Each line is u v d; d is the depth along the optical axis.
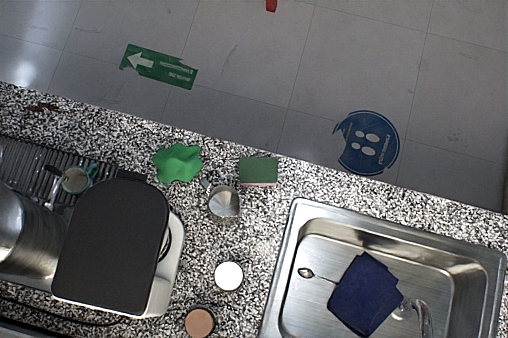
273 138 2.320
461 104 2.362
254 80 2.386
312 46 2.429
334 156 2.301
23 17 2.459
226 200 1.334
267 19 2.461
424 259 1.427
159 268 1.256
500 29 2.453
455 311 1.409
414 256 1.426
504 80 2.391
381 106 2.358
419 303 0.992
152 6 2.476
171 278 1.251
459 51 2.425
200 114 2.346
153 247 0.995
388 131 2.329
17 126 1.383
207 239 1.313
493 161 2.298
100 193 1.020
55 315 1.261
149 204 1.015
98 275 0.982
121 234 1.001
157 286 1.050
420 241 1.311
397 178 2.278
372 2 2.485
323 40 2.436
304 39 2.437
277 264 1.295
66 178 1.192
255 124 2.335
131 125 1.385
